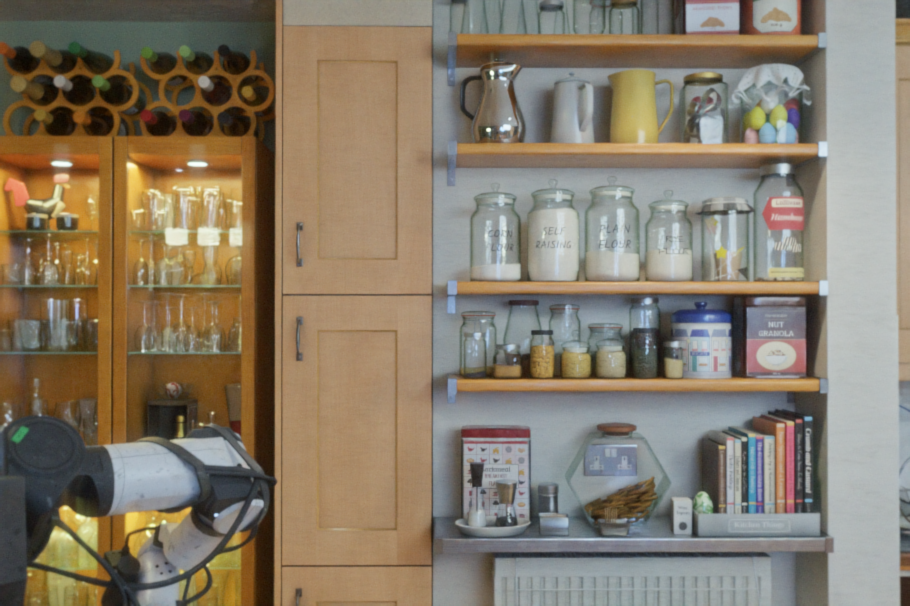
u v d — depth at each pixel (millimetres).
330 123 2455
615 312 2541
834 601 2323
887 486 2328
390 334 2451
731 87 2551
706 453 2470
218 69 2701
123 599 1061
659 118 2548
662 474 2537
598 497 2534
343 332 2449
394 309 2445
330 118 2456
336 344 2449
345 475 2445
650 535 2313
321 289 2443
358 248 2452
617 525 2300
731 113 2551
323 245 2452
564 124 2387
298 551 2434
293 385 2439
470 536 2302
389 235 2454
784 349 2362
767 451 2345
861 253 2334
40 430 1076
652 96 2398
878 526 2327
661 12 2552
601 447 2528
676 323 2400
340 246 2452
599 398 2537
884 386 2331
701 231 2546
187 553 1359
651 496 2422
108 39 2893
